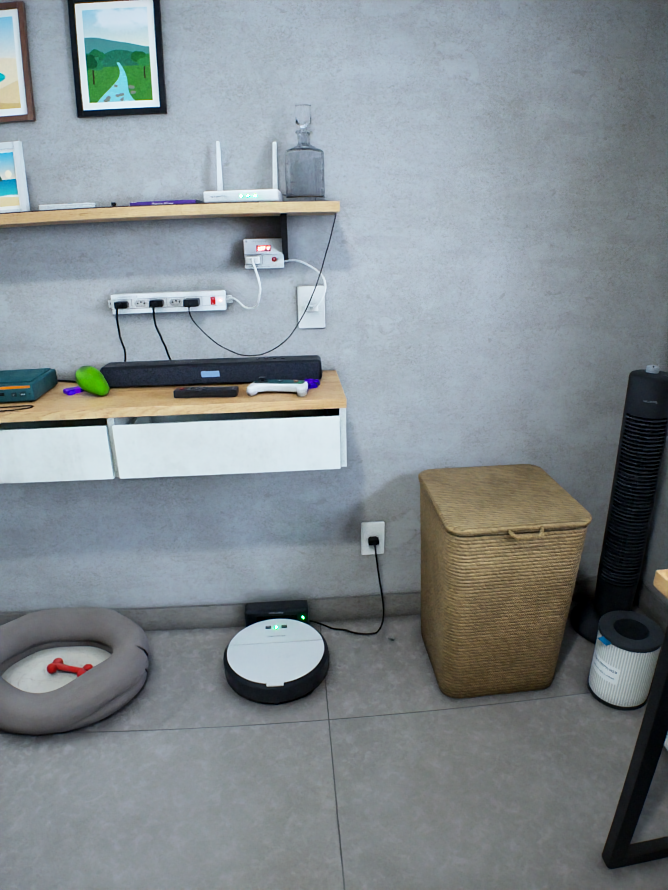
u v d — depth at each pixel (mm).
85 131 1480
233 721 1603
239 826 1290
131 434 1428
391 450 1859
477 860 1196
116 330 1661
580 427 1892
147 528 1875
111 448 1456
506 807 1320
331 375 1688
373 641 1931
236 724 1592
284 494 1877
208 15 1415
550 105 1557
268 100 1497
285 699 1647
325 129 1534
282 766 1456
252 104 1497
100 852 1215
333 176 1576
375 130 1545
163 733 1558
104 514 1846
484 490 1668
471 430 1861
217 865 1196
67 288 1609
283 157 1549
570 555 1514
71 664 1747
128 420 1562
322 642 1804
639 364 1837
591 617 1955
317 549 1954
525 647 1618
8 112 1437
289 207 1390
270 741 1535
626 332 1798
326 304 1690
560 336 1783
